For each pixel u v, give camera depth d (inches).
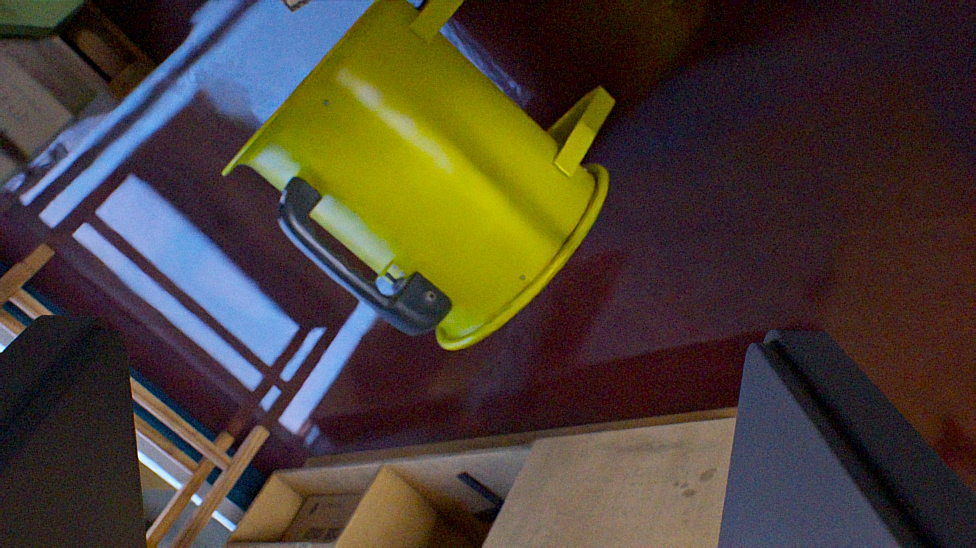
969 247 52.98
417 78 47.38
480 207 48.38
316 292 89.42
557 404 85.20
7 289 105.21
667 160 58.02
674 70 52.89
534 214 49.30
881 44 46.39
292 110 46.00
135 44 73.10
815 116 51.07
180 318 107.69
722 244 61.26
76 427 3.18
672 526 63.65
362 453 112.74
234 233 87.98
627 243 65.20
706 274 64.02
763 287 62.53
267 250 87.62
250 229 86.16
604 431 83.01
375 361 94.52
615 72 54.79
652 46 52.35
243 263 91.50
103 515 3.46
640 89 54.91
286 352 102.03
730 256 61.75
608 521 68.40
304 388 106.94
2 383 3.02
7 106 67.09
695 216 60.48
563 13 53.33
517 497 78.22
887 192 52.66
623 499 69.03
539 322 76.90
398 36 47.47
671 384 75.21
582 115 56.38
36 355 3.21
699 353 70.71
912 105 48.08
